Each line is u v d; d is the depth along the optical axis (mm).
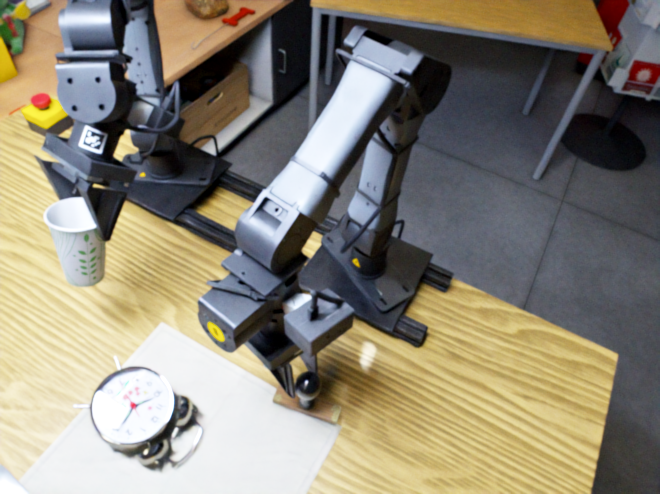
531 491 687
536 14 2006
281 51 2323
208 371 766
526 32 1898
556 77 3075
